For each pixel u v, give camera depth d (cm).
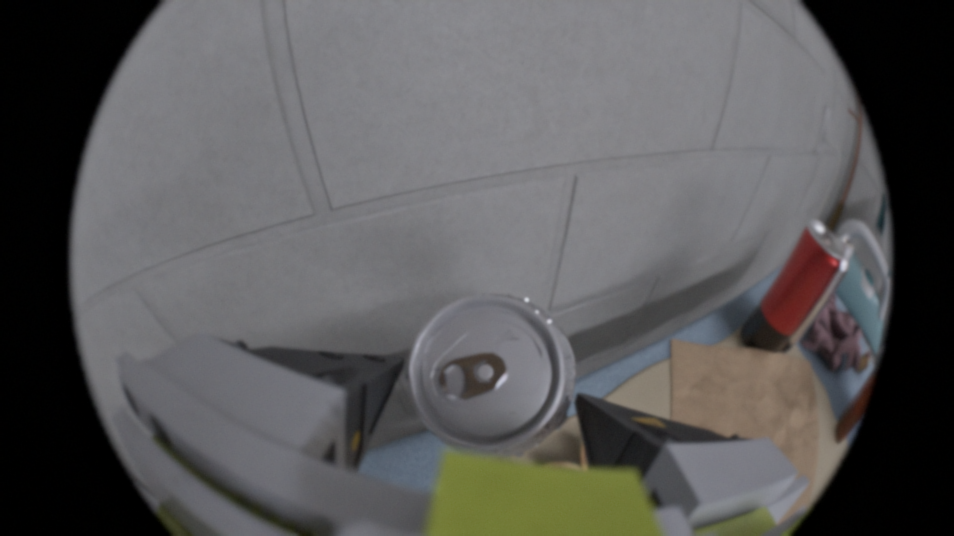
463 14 16.1
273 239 21.6
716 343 28.9
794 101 31.1
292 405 5.1
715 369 26.5
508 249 30.6
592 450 9.7
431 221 25.6
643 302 50.5
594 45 19.8
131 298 17.8
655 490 5.7
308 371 6.9
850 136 55.1
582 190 28.9
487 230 28.2
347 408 6.3
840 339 24.0
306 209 21.0
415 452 22.8
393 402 43.1
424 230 25.9
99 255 13.6
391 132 19.8
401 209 24.0
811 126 37.6
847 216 77.8
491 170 24.4
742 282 70.9
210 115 14.1
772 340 23.9
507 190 26.1
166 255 17.8
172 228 17.0
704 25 20.2
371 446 52.6
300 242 22.4
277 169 18.3
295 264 23.4
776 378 24.2
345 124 18.3
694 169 32.6
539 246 31.9
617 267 39.6
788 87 28.6
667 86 23.9
